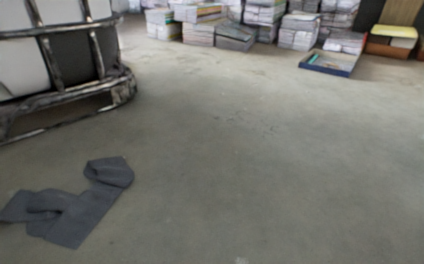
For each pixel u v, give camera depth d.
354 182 0.690
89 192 0.620
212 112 0.996
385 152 0.807
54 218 0.566
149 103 1.047
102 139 0.827
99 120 0.926
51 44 0.769
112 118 0.940
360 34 1.716
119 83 0.960
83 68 0.874
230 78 1.298
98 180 0.658
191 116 0.966
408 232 0.564
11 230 0.543
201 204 0.614
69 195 0.608
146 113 0.977
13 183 0.656
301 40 1.728
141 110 0.996
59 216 0.570
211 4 1.811
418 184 0.690
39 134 0.843
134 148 0.791
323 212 0.602
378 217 0.595
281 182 0.683
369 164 0.755
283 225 0.569
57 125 0.871
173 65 1.444
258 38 1.925
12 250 0.506
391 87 1.255
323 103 1.087
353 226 0.572
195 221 0.573
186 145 0.811
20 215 0.570
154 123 0.917
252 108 1.032
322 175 0.710
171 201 0.619
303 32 1.694
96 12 0.828
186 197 0.631
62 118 0.932
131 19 2.605
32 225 0.550
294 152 0.795
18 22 0.697
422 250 0.529
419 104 1.102
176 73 1.340
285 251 0.517
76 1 0.771
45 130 0.847
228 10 1.925
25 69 0.754
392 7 1.801
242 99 1.098
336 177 0.704
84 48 0.839
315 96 1.144
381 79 1.343
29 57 0.747
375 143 0.847
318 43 1.953
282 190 0.659
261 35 1.903
